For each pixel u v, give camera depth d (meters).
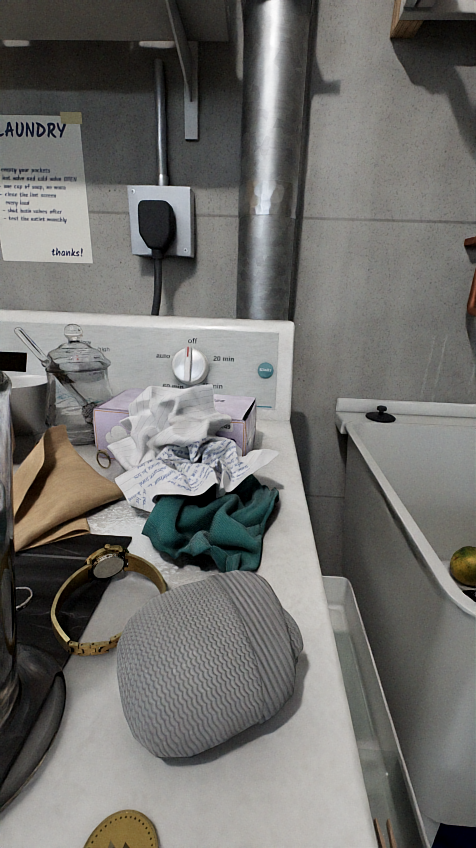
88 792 0.141
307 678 0.186
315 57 0.637
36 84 0.672
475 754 0.367
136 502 0.294
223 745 0.158
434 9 0.561
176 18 0.529
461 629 0.325
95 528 0.295
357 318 0.776
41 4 0.535
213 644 0.145
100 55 0.653
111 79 0.663
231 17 0.626
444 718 0.368
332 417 0.851
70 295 0.793
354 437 0.670
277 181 0.608
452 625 0.333
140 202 0.651
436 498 0.785
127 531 0.293
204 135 0.683
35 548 0.267
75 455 0.372
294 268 0.750
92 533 0.289
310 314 0.778
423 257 0.730
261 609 0.160
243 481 0.334
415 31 0.604
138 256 0.759
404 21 0.583
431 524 0.802
